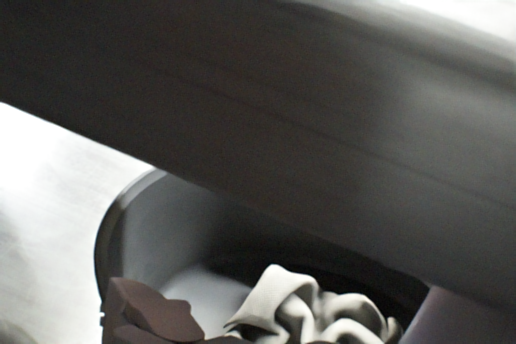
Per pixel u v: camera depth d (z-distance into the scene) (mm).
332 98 97
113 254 713
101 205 890
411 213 105
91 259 850
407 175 101
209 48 100
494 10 90
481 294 110
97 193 898
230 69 101
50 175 909
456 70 89
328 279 846
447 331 158
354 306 790
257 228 830
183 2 97
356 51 92
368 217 109
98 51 109
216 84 104
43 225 871
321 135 102
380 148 100
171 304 207
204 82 105
